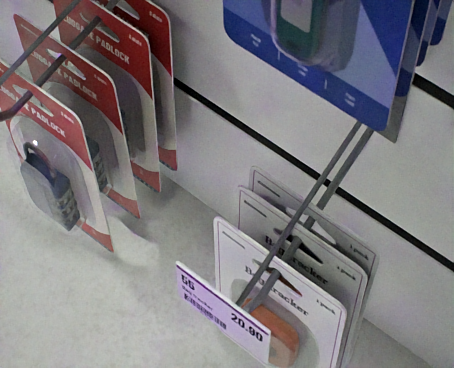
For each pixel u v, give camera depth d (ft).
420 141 1.555
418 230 1.720
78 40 1.655
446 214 1.634
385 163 1.656
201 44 1.800
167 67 1.769
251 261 1.454
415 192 1.653
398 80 1.067
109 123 1.712
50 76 1.624
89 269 2.127
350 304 1.471
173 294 2.094
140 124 1.849
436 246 1.715
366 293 1.502
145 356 2.014
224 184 2.098
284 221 1.439
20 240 2.166
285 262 1.419
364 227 1.833
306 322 1.470
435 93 1.472
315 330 1.467
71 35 1.800
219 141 1.991
